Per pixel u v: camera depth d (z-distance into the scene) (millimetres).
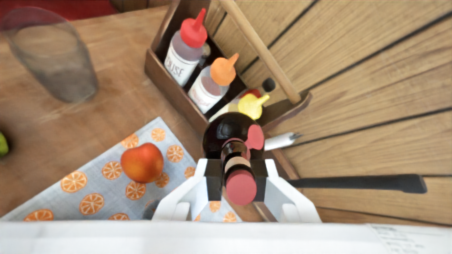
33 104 281
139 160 276
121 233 52
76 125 302
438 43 251
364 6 275
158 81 375
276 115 315
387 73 302
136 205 315
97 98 330
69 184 276
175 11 279
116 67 364
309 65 376
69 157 286
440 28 243
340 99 374
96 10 655
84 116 311
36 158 267
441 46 251
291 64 401
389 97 318
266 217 449
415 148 338
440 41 249
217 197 93
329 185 334
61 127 291
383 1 261
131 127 348
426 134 316
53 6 583
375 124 358
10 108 267
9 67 279
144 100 377
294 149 546
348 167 456
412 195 393
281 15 356
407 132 332
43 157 271
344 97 367
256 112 307
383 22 272
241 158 86
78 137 299
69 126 297
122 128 339
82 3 635
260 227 54
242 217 430
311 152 509
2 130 257
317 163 517
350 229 53
